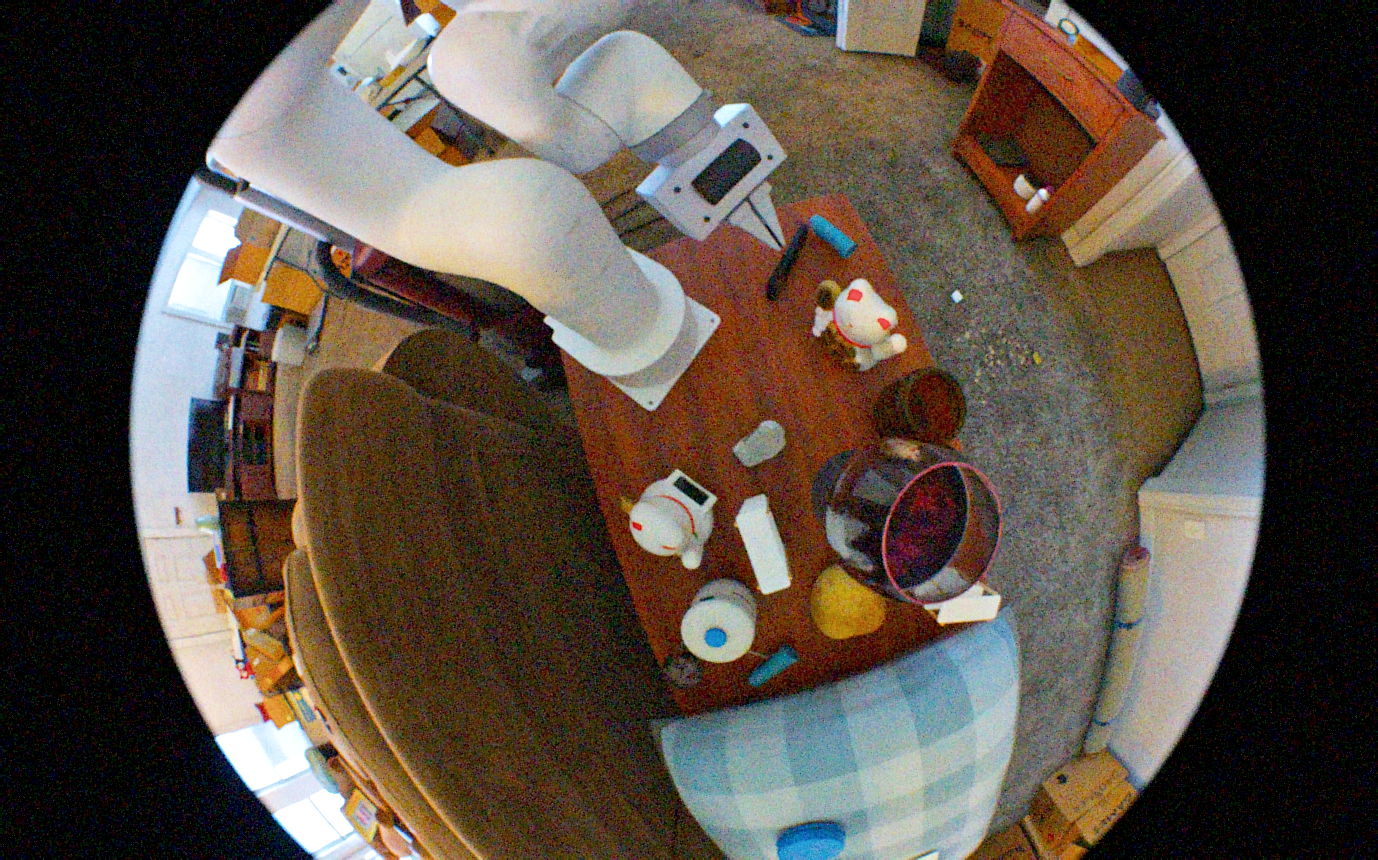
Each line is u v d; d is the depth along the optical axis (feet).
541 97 0.380
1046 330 2.385
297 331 4.828
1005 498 2.459
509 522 1.233
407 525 0.646
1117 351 2.078
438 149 3.334
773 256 1.261
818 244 1.230
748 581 1.216
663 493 1.128
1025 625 2.261
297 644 0.439
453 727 0.492
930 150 2.686
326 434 0.489
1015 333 2.491
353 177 0.322
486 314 2.299
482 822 0.366
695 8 3.541
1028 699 2.089
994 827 1.630
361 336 4.292
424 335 1.104
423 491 0.752
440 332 1.202
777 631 1.183
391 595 0.527
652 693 1.864
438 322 1.827
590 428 1.359
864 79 2.852
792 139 3.011
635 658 1.883
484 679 0.681
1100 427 2.166
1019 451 2.445
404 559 0.599
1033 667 2.150
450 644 0.625
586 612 1.581
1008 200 2.157
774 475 1.221
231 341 3.690
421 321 1.702
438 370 1.158
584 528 1.927
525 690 0.886
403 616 0.533
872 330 0.910
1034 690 2.094
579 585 1.629
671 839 1.008
